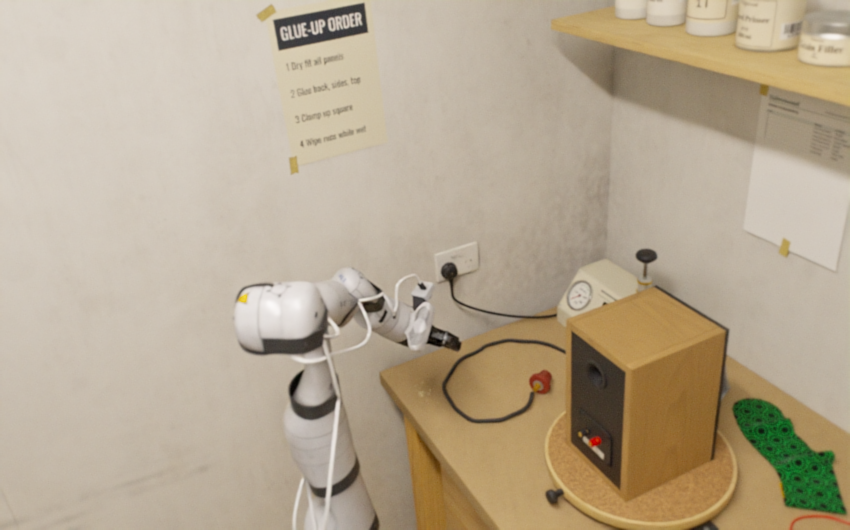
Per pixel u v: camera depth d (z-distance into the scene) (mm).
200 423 1670
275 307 953
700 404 1301
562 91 1752
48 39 1253
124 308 1490
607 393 1269
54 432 1528
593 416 1332
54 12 1241
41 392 1483
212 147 1441
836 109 1303
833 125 1316
